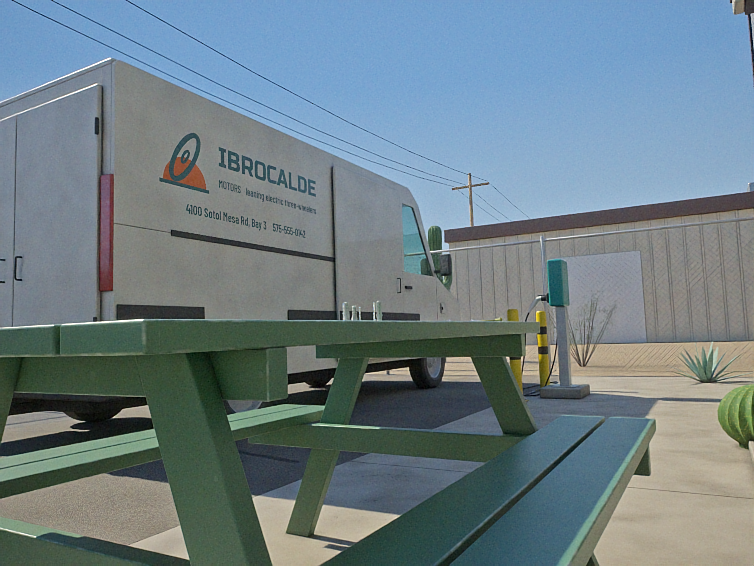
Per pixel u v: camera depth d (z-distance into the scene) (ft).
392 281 20.870
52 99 12.634
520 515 2.777
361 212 19.318
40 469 4.152
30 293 12.397
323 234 17.575
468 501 3.033
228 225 14.091
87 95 11.803
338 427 6.415
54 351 2.083
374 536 2.555
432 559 2.275
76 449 4.891
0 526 3.244
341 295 17.915
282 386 2.414
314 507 6.668
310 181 17.177
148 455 4.823
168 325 1.930
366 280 19.288
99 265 11.395
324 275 17.468
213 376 2.466
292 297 16.054
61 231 11.975
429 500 3.074
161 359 2.471
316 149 17.570
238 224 14.396
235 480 2.308
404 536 2.542
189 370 2.386
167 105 12.720
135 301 11.660
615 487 3.230
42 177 12.423
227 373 2.448
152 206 12.183
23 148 12.849
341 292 17.927
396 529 2.636
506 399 5.641
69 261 11.782
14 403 12.631
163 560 2.663
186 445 2.369
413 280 22.715
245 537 2.222
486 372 5.755
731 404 10.591
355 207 19.006
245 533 2.230
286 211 16.092
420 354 5.976
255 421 6.185
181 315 12.597
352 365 6.525
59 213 12.046
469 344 5.721
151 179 12.210
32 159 12.650
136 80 12.057
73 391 2.957
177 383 2.415
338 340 2.799
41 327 2.121
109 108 11.636
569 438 4.664
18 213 12.799
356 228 18.968
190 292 12.912
